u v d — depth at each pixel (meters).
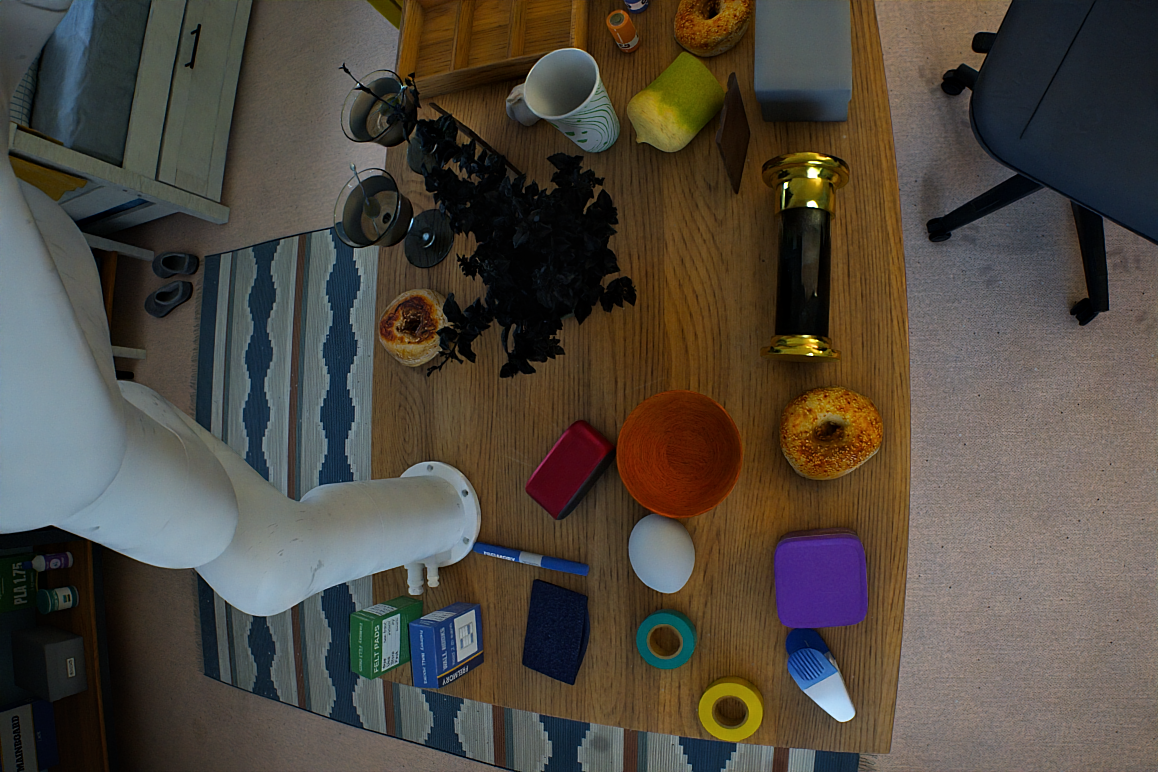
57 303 0.148
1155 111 0.680
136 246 2.156
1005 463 1.135
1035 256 1.127
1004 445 1.138
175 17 1.670
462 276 0.716
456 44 0.697
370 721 1.635
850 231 0.570
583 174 0.571
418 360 0.701
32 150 1.309
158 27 1.619
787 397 0.585
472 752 1.516
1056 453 1.098
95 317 0.210
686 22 0.603
